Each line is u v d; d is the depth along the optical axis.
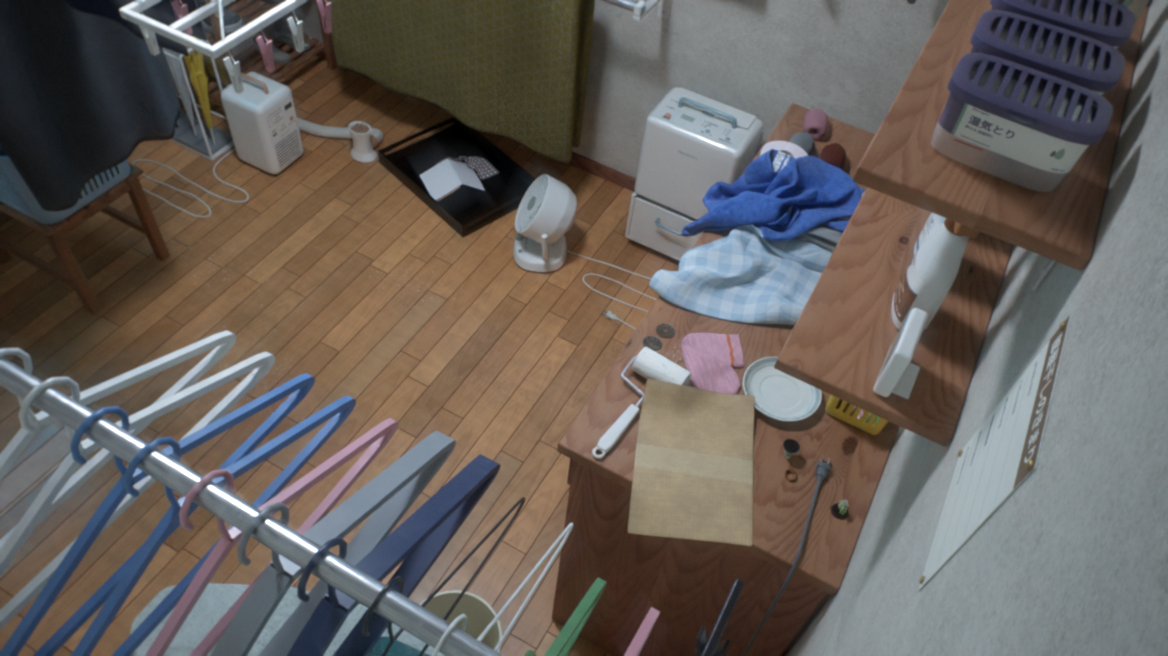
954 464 0.989
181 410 2.421
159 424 2.387
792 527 1.461
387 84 3.065
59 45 1.798
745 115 2.620
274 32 3.388
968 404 1.074
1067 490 0.591
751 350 1.702
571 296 2.829
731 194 1.952
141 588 2.096
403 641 1.302
